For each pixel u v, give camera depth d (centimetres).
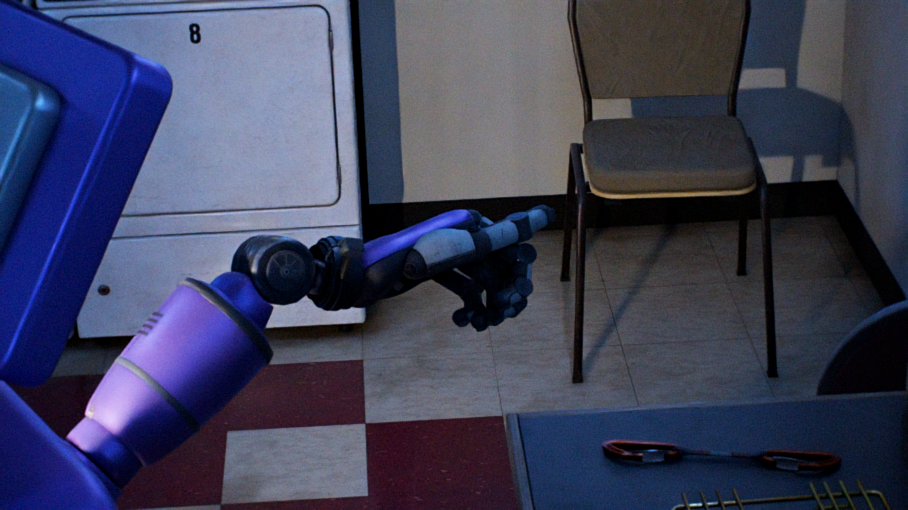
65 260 139.8
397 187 537.8
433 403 461.6
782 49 527.4
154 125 141.2
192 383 235.1
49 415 462.8
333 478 433.6
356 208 476.3
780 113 534.8
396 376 473.8
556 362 477.3
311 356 484.3
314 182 472.4
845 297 502.8
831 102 534.3
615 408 270.0
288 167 470.5
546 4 518.9
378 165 534.9
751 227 542.2
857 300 501.1
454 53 523.1
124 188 141.2
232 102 463.2
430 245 248.2
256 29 456.3
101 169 139.5
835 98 533.9
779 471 254.3
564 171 538.4
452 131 532.0
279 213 475.7
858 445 259.4
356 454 442.3
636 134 471.0
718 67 480.6
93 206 140.0
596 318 497.1
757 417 266.7
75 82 142.8
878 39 492.5
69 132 141.7
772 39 526.1
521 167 537.3
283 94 463.0
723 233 539.4
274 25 456.1
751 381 465.8
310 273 243.0
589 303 504.7
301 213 476.0
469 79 526.3
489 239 250.2
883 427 263.2
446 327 495.5
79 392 472.1
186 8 453.9
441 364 478.4
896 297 486.6
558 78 527.5
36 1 451.8
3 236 143.0
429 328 495.4
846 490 230.1
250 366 238.9
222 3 453.8
